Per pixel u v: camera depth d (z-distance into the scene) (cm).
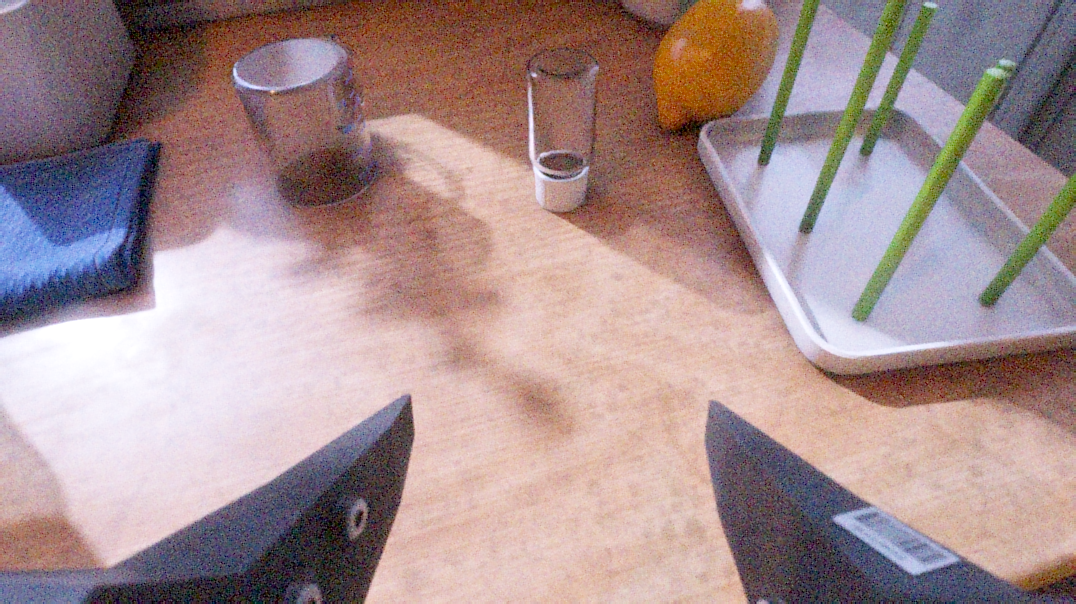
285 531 7.8
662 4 51.1
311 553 8.5
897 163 39.0
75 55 40.2
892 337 29.7
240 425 27.6
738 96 39.1
